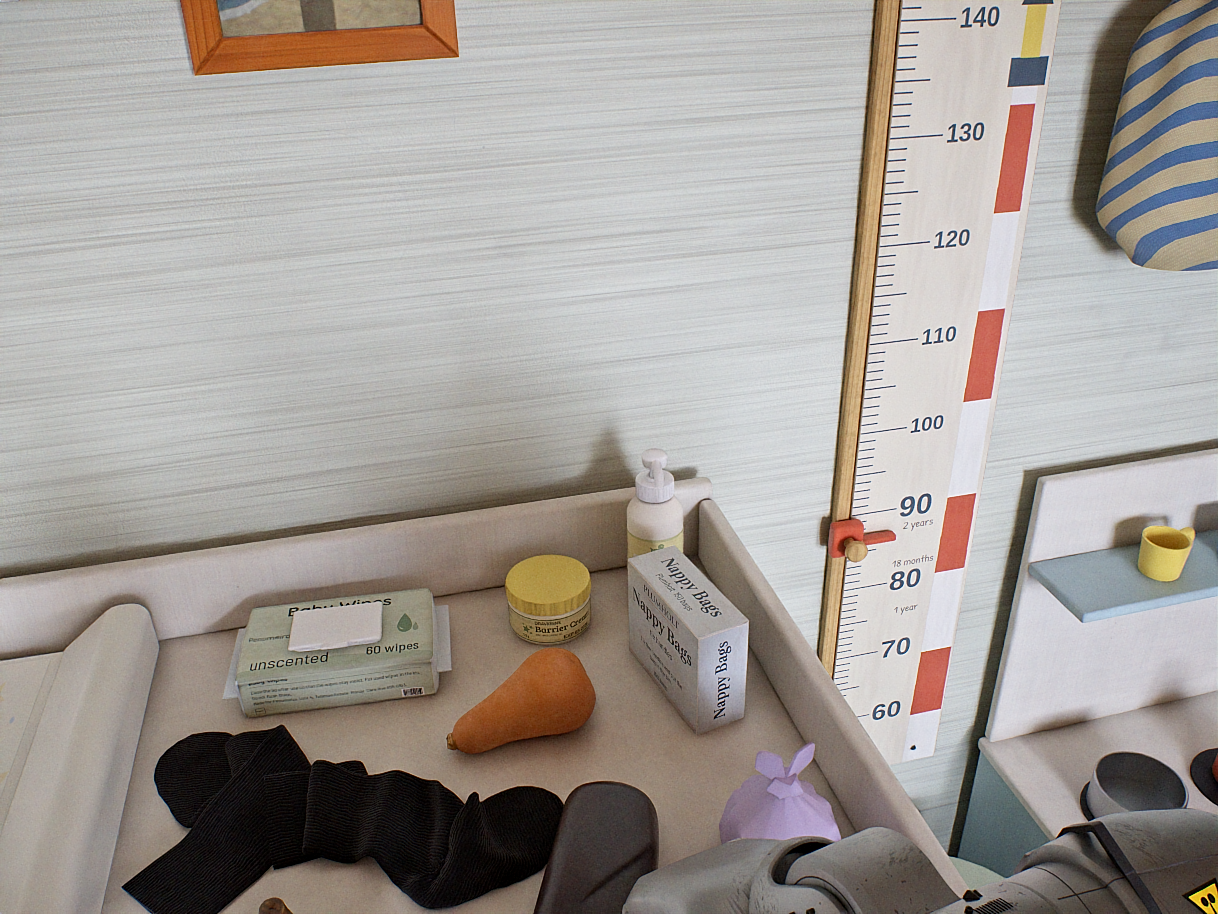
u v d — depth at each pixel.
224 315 0.853
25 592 0.878
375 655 0.842
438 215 0.857
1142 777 1.210
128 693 0.799
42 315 0.817
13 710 0.823
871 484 1.081
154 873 0.700
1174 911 0.370
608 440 0.997
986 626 1.245
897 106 0.892
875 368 1.015
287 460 0.927
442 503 0.986
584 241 0.897
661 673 0.848
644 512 0.909
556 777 0.776
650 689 0.861
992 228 0.972
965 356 1.034
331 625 0.868
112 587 0.896
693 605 0.799
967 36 0.877
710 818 0.736
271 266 0.843
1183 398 1.150
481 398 0.944
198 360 0.865
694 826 0.730
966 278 0.991
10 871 0.652
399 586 0.966
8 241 0.785
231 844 0.717
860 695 1.228
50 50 0.732
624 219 0.897
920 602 1.179
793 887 0.391
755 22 0.844
